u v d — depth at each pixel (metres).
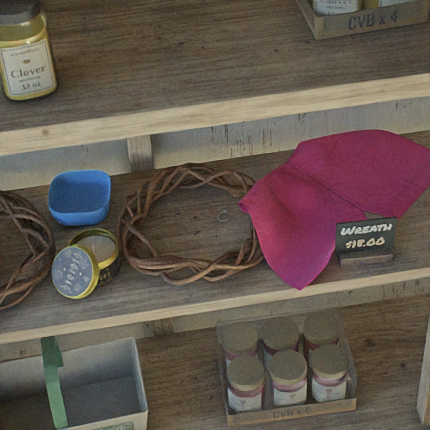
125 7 1.358
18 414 1.777
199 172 1.594
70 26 1.328
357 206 1.531
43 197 1.590
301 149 1.618
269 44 1.269
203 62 1.246
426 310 1.917
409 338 1.867
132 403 1.782
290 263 1.445
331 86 1.174
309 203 1.531
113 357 1.796
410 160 1.607
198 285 1.425
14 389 1.789
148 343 1.891
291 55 1.248
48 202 1.514
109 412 1.770
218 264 1.403
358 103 1.196
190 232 1.510
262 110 1.180
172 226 1.522
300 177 1.573
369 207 1.528
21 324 1.387
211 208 1.549
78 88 1.218
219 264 1.403
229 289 1.416
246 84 1.205
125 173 1.625
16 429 1.753
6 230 1.535
